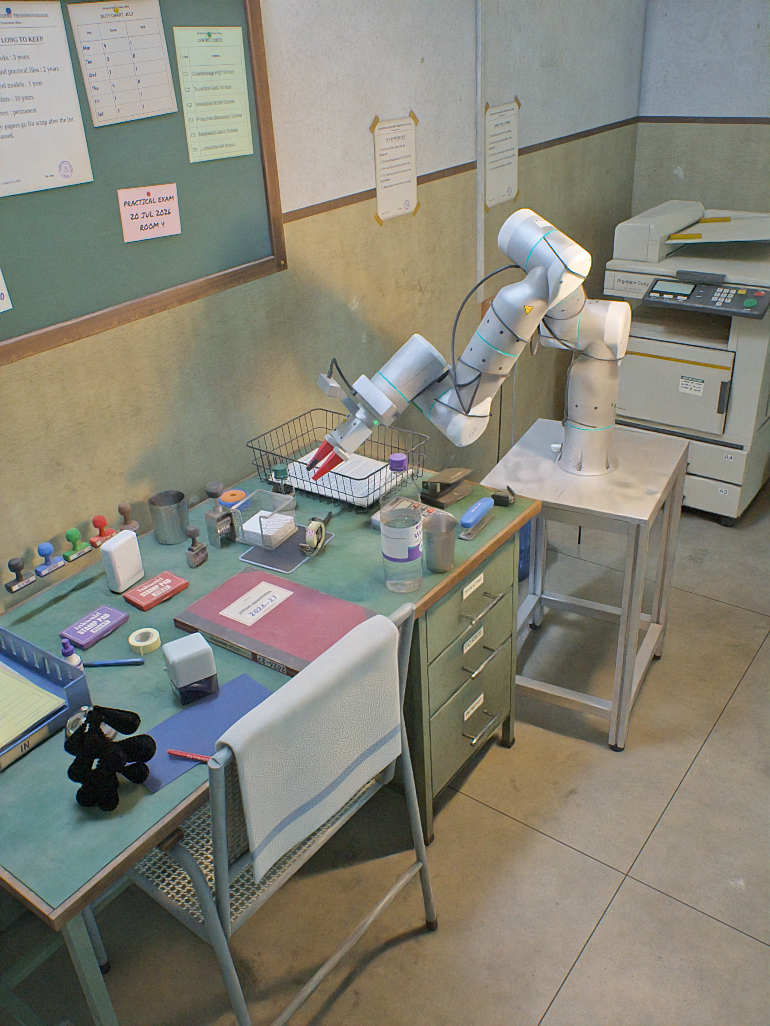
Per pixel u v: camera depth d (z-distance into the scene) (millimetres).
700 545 3301
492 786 2324
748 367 3066
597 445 2220
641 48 3490
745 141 3433
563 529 3453
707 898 2002
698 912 1972
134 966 1928
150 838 1273
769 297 2894
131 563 1832
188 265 1938
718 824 2180
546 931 1950
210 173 1922
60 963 1943
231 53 1883
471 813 2249
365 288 2482
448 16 2467
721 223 3315
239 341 2143
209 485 1908
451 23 2486
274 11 1969
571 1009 1796
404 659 1583
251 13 1884
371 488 2148
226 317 2089
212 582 1847
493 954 1909
